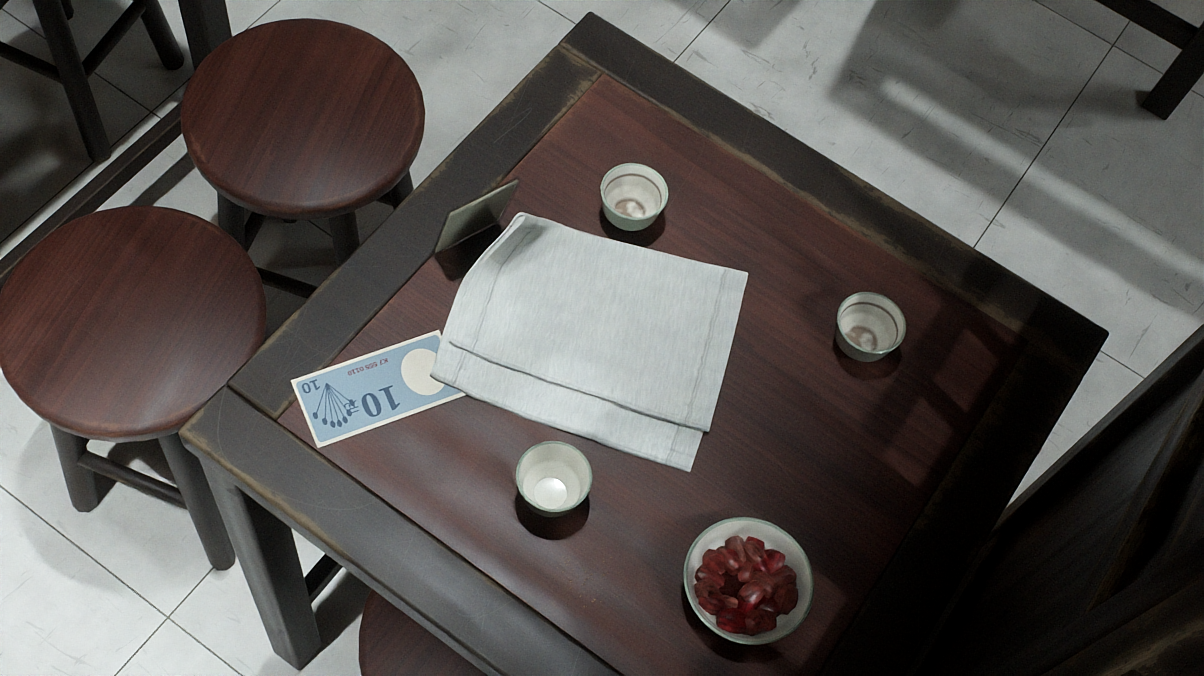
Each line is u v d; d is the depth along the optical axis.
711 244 1.299
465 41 2.310
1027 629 1.368
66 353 1.485
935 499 1.199
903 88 2.359
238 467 1.148
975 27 2.440
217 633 1.810
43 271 1.528
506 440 1.185
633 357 1.225
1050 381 1.266
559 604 1.122
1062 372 1.272
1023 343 1.283
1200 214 2.297
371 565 1.120
